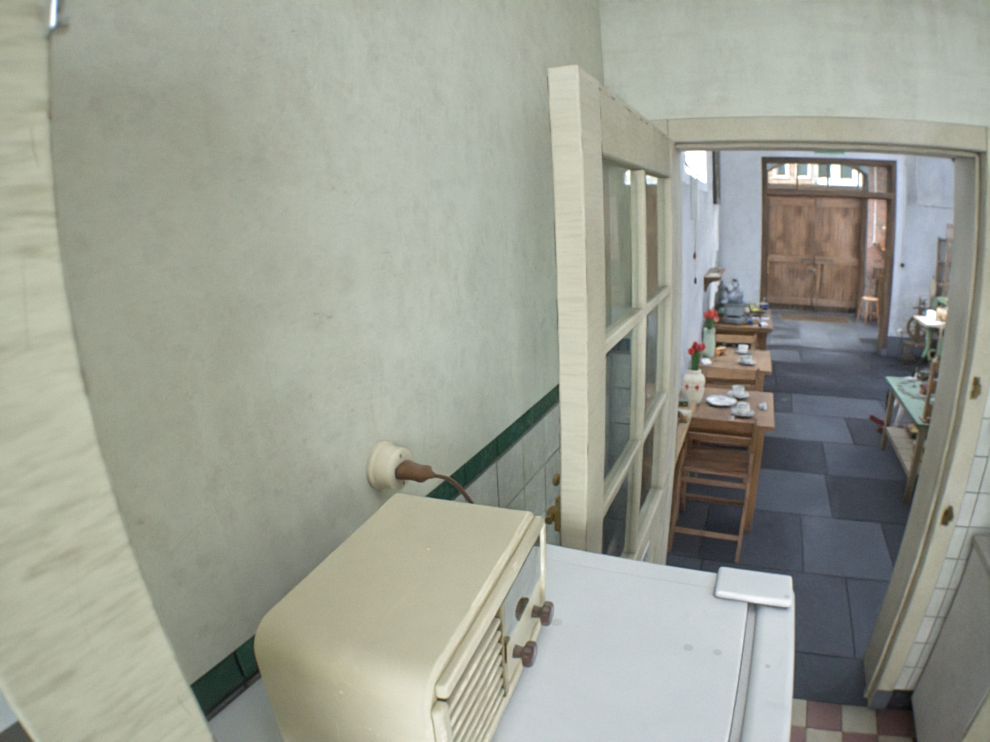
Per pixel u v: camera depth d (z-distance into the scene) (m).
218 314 0.509
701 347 3.241
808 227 9.432
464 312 0.955
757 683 0.513
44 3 0.104
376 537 0.554
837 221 9.152
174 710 0.159
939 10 1.134
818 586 2.582
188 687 0.166
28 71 0.106
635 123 1.059
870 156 6.060
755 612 0.639
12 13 0.097
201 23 0.439
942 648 1.491
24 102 0.108
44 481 0.124
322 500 0.663
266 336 0.568
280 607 0.442
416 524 0.577
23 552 0.117
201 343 0.494
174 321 0.464
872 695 1.748
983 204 1.254
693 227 4.100
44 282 0.122
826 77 1.363
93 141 0.369
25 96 0.108
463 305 0.950
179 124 0.441
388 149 0.726
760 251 7.069
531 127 1.158
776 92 1.444
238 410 0.540
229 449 0.531
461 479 0.982
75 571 0.132
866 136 1.354
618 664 0.566
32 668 0.115
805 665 2.074
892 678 1.685
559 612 0.663
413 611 0.439
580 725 0.487
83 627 0.132
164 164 0.435
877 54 1.271
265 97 0.527
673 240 1.577
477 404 1.024
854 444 4.191
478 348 1.011
